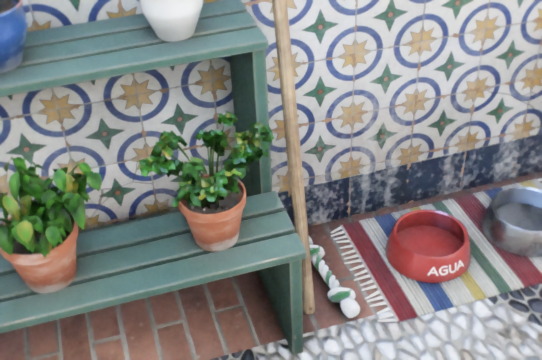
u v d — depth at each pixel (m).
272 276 1.376
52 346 1.393
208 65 1.317
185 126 1.380
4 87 1.037
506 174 1.731
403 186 1.651
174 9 1.075
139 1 1.104
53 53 1.110
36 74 1.060
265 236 1.213
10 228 0.999
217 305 1.460
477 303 1.439
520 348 1.349
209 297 1.478
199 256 1.178
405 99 1.502
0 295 1.126
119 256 1.185
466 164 1.670
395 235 1.506
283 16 1.162
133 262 1.172
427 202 1.687
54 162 1.341
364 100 1.471
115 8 1.201
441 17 1.407
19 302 1.113
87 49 1.116
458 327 1.393
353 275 1.512
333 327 1.405
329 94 1.436
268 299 1.468
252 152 1.105
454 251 1.537
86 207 1.424
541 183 1.722
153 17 1.088
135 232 1.229
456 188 1.708
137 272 1.154
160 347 1.382
